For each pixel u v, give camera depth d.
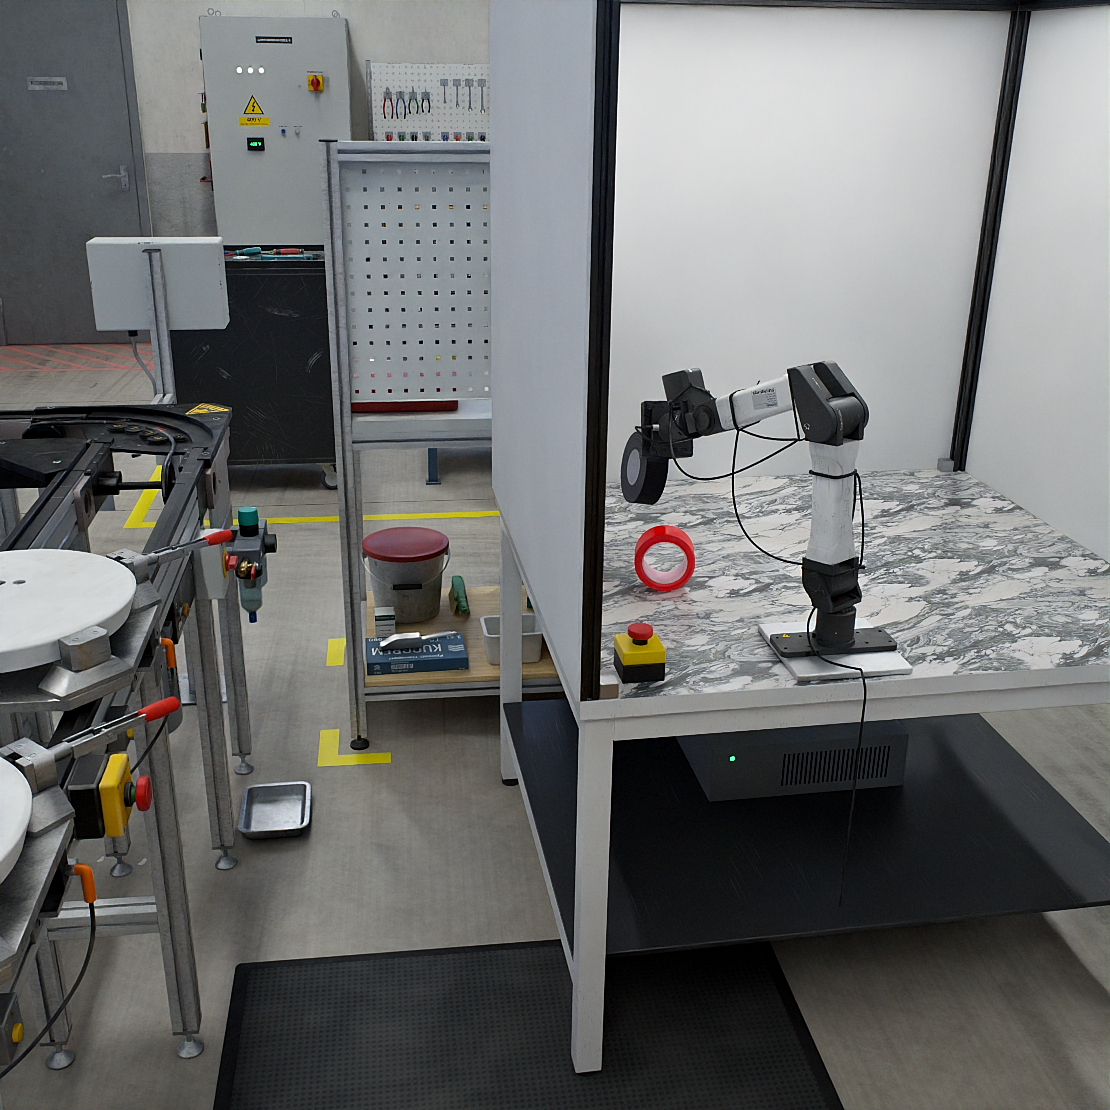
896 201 2.704
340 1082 2.127
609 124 1.551
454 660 3.170
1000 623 2.134
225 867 2.698
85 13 7.031
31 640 1.475
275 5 7.181
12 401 6.396
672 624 2.115
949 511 2.677
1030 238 2.618
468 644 3.323
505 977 2.377
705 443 2.839
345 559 2.983
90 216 7.436
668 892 2.268
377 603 3.460
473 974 2.384
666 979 2.377
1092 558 2.426
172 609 2.084
